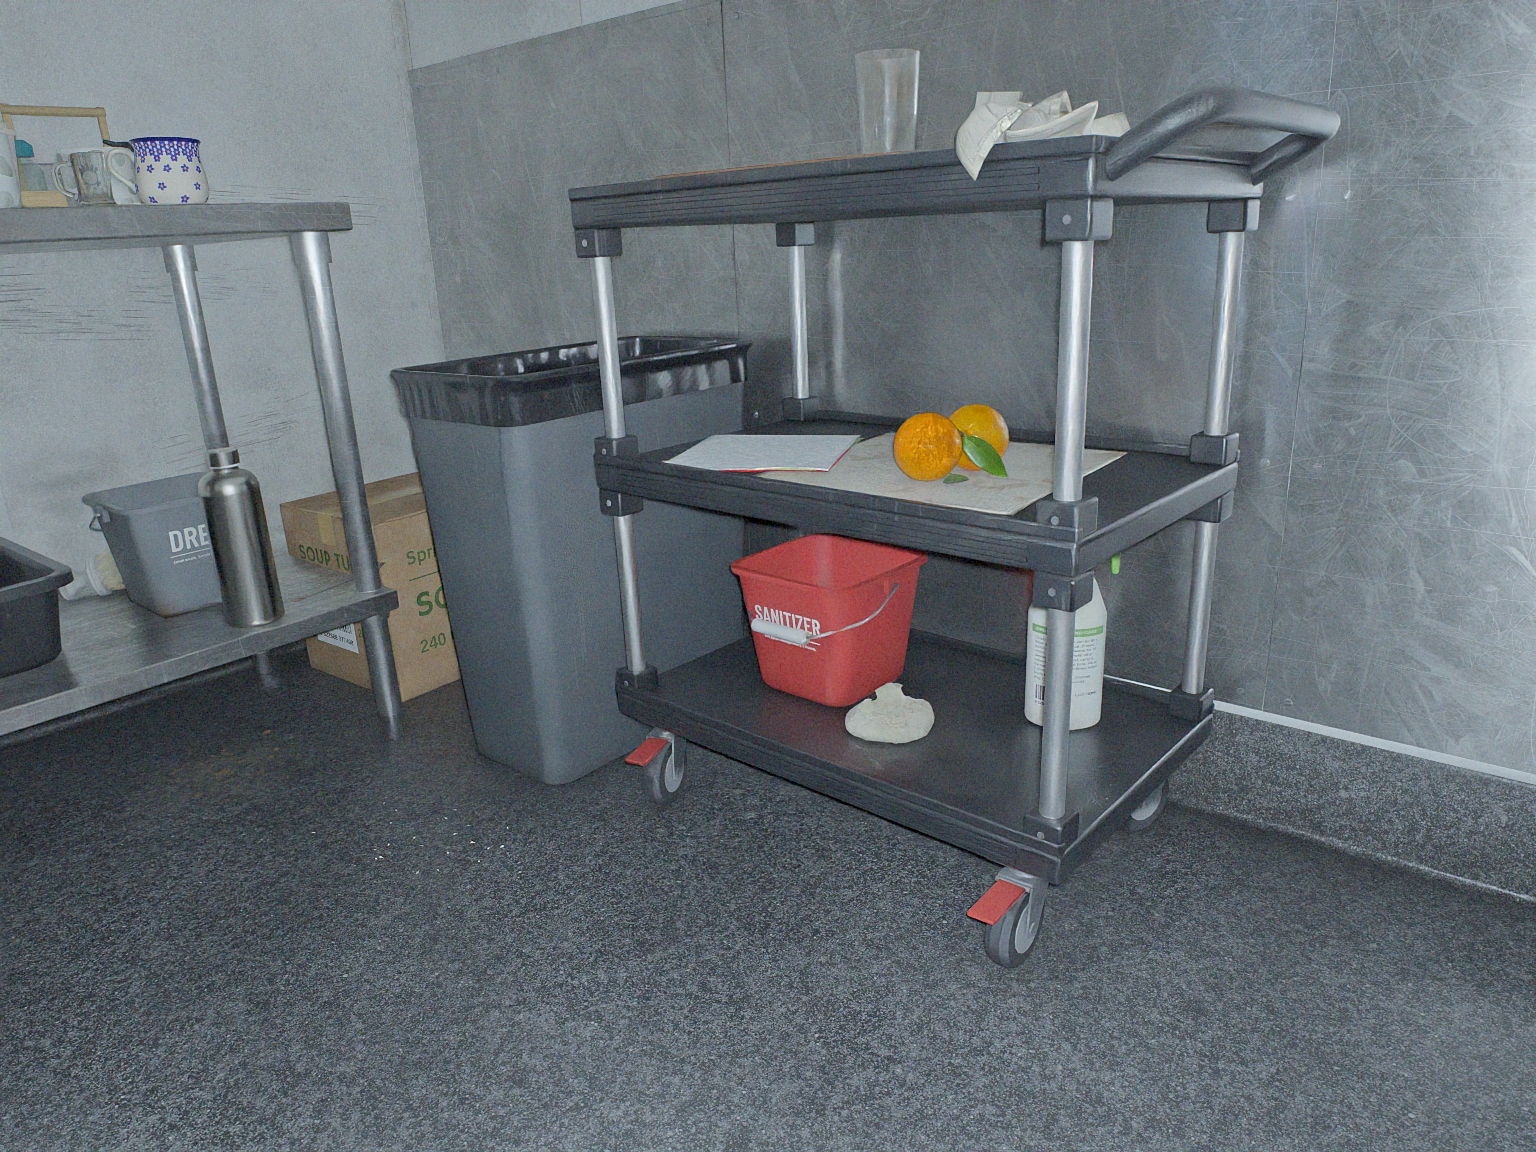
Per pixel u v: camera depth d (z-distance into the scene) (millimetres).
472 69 2018
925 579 1655
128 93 1773
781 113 1590
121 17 1743
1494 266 1072
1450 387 1128
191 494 1762
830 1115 966
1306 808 1354
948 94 1409
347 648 1978
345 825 1502
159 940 1257
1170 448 1294
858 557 1541
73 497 1820
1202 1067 998
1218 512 1242
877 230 1539
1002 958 1115
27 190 1626
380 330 2213
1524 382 1083
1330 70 1119
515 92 1957
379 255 2181
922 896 1284
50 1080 1040
